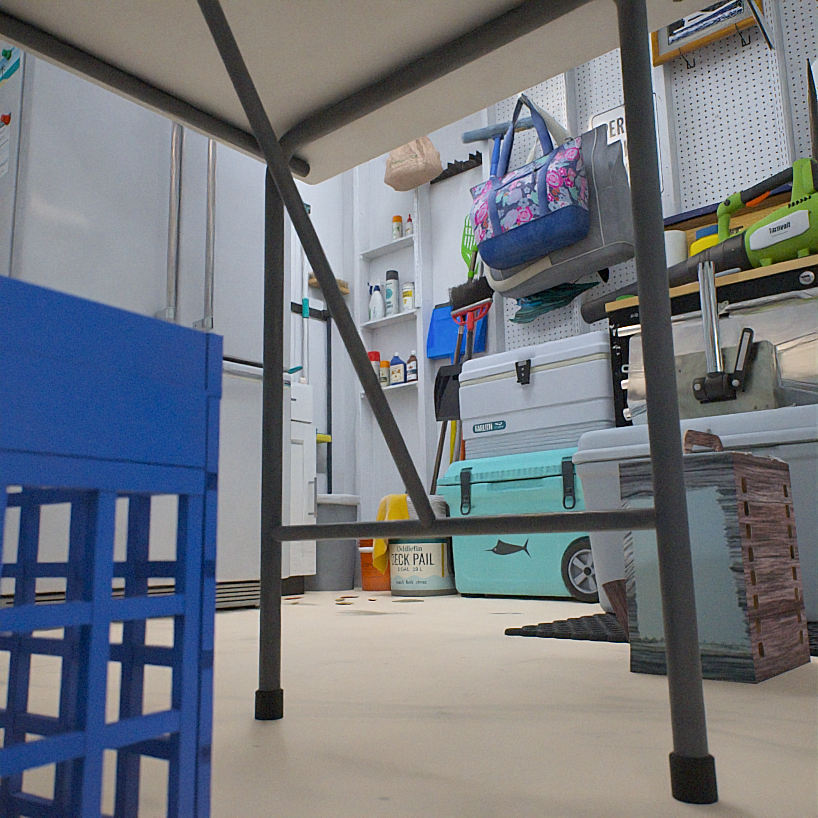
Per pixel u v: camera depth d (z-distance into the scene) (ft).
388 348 12.703
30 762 0.866
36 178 6.662
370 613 7.163
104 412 0.989
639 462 3.726
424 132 3.186
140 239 7.362
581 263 9.508
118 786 1.132
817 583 5.255
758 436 5.516
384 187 13.222
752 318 6.209
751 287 7.202
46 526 6.331
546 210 9.070
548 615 6.615
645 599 3.615
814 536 5.286
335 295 2.203
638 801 1.816
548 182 9.103
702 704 1.846
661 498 1.935
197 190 7.964
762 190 7.503
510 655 4.253
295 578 10.422
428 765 2.145
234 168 8.377
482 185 10.092
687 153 9.732
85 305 0.984
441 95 2.929
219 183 8.192
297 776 2.068
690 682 1.845
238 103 2.955
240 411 8.012
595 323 10.262
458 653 4.374
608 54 10.641
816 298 6.027
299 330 12.618
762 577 3.491
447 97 2.943
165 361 1.080
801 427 5.388
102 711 0.943
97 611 0.953
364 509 12.313
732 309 6.727
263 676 2.795
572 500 8.188
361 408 12.565
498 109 11.767
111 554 0.978
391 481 12.308
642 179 2.075
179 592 1.074
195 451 1.106
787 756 2.173
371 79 2.820
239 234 8.310
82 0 2.396
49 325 0.940
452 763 2.160
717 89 9.585
